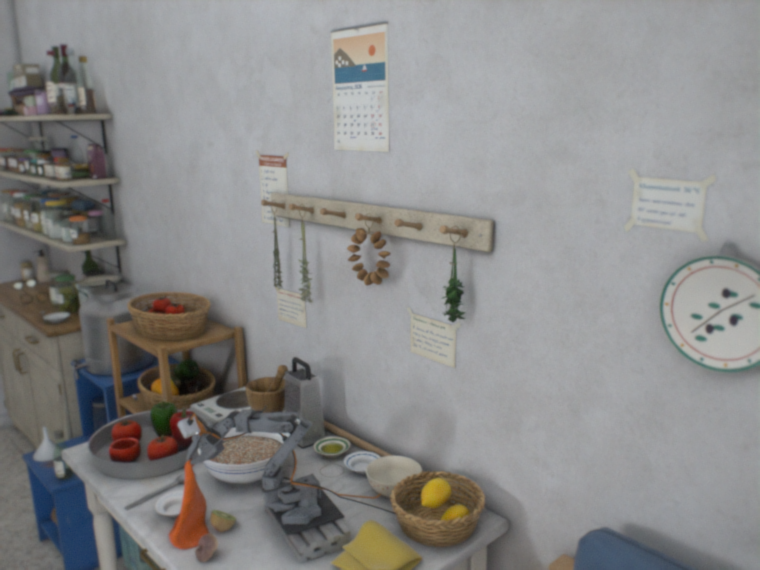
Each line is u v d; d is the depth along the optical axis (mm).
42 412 3202
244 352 2360
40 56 3375
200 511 1552
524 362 1444
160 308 2372
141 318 2272
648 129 1152
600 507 1367
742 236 1071
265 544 1481
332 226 1856
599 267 1270
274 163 2008
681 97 1102
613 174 1215
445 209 1533
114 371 2490
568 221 1301
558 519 1453
